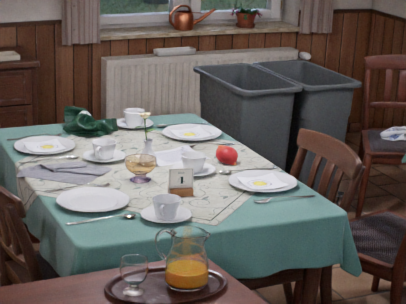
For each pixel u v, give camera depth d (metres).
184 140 3.382
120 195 2.783
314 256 2.720
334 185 2.961
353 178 2.829
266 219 2.665
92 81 4.940
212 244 2.581
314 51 5.362
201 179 2.980
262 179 2.973
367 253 3.016
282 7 5.380
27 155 3.172
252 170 3.026
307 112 3.874
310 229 2.689
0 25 4.612
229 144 3.340
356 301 3.495
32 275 2.565
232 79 4.187
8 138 3.355
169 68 4.929
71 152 3.213
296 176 3.185
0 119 4.416
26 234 2.496
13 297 2.223
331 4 5.138
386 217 3.310
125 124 3.541
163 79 4.945
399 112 5.284
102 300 2.228
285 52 5.140
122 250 2.482
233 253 2.620
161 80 4.938
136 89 4.913
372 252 3.013
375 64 4.364
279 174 3.002
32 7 4.640
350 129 5.701
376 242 3.081
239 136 3.822
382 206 4.492
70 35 4.665
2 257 2.894
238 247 2.617
